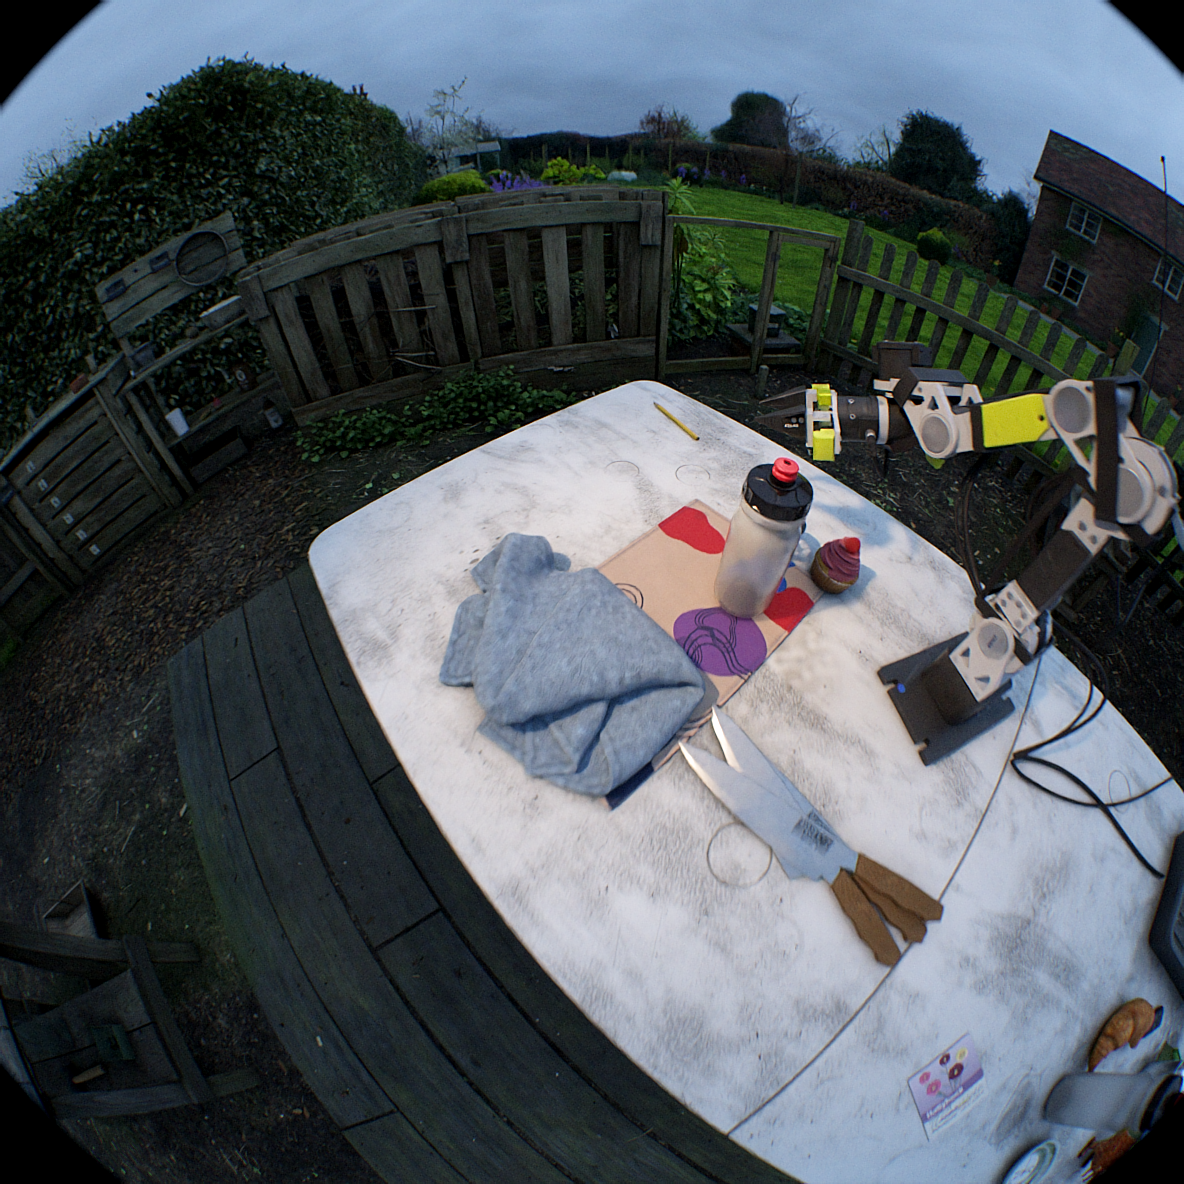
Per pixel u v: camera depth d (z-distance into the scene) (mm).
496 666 413
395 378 1976
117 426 1370
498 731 424
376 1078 547
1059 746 367
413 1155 402
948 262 8933
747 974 279
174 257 1277
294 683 1246
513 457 718
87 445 1275
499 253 2235
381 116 4700
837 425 404
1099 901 226
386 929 818
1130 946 162
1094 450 191
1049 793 330
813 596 525
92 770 923
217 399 1871
